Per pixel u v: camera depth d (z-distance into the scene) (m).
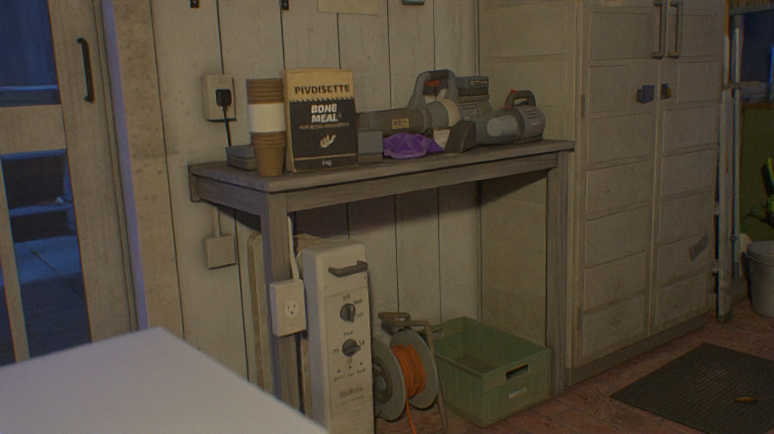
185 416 0.862
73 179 1.757
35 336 2.892
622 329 2.365
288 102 1.569
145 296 1.794
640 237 2.356
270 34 1.926
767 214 3.461
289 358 1.588
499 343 2.336
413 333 2.022
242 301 1.994
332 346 1.661
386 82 2.184
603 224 2.222
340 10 2.046
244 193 1.608
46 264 4.041
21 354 1.742
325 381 1.670
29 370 1.018
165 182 1.782
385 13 2.146
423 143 1.901
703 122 2.494
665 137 2.363
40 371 1.013
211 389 0.934
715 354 2.465
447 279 2.459
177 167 1.821
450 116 2.129
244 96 1.905
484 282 2.524
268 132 1.530
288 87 1.564
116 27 1.660
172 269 1.825
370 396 1.755
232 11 1.852
